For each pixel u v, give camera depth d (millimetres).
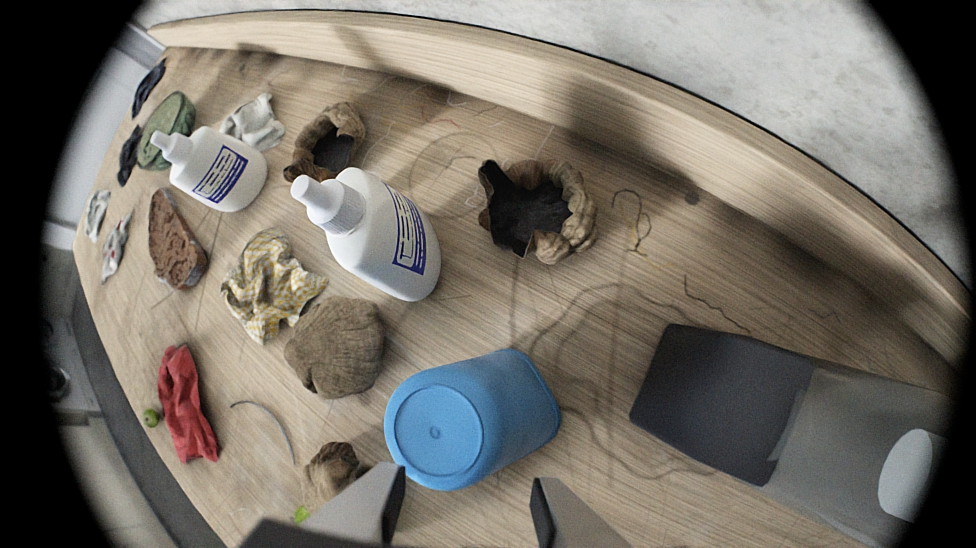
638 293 244
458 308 268
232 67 394
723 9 119
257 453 290
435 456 155
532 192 266
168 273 333
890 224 147
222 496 295
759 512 202
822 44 100
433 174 288
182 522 1357
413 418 159
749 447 149
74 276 1956
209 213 348
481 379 166
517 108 277
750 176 195
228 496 293
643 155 248
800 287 219
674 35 152
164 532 1369
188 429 308
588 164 263
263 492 284
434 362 266
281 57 365
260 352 302
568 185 239
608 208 256
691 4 127
